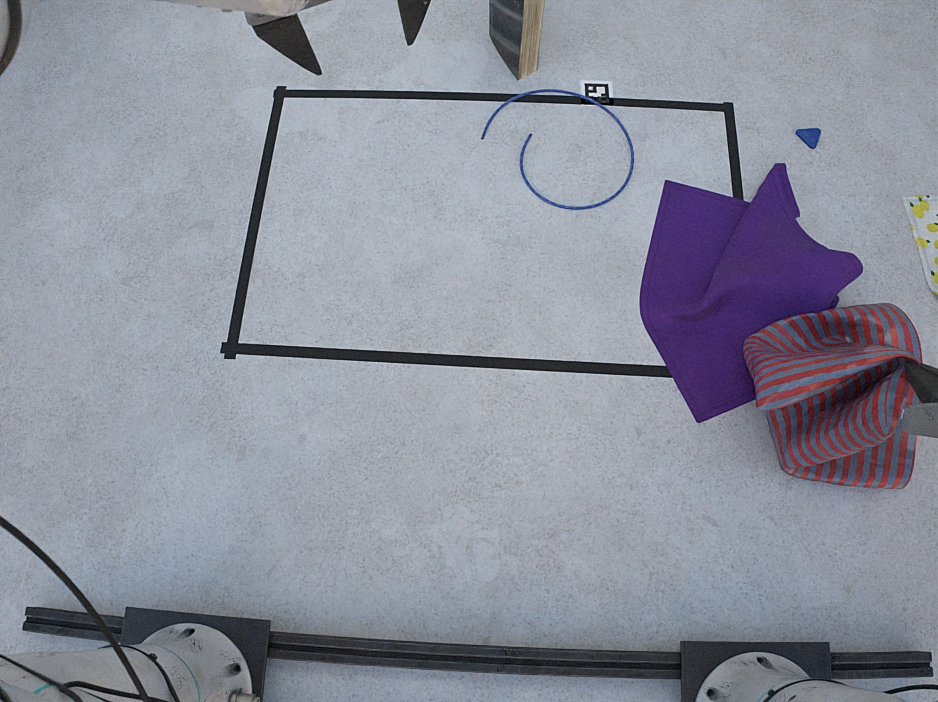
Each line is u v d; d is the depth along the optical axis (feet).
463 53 3.711
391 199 3.406
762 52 3.716
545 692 2.660
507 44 3.532
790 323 2.977
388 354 3.136
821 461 2.658
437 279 3.259
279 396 3.074
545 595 2.786
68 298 3.242
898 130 3.544
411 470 2.961
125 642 2.612
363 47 3.732
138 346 3.157
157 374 3.111
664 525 2.875
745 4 3.836
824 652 2.583
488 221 3.360
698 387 3.066
